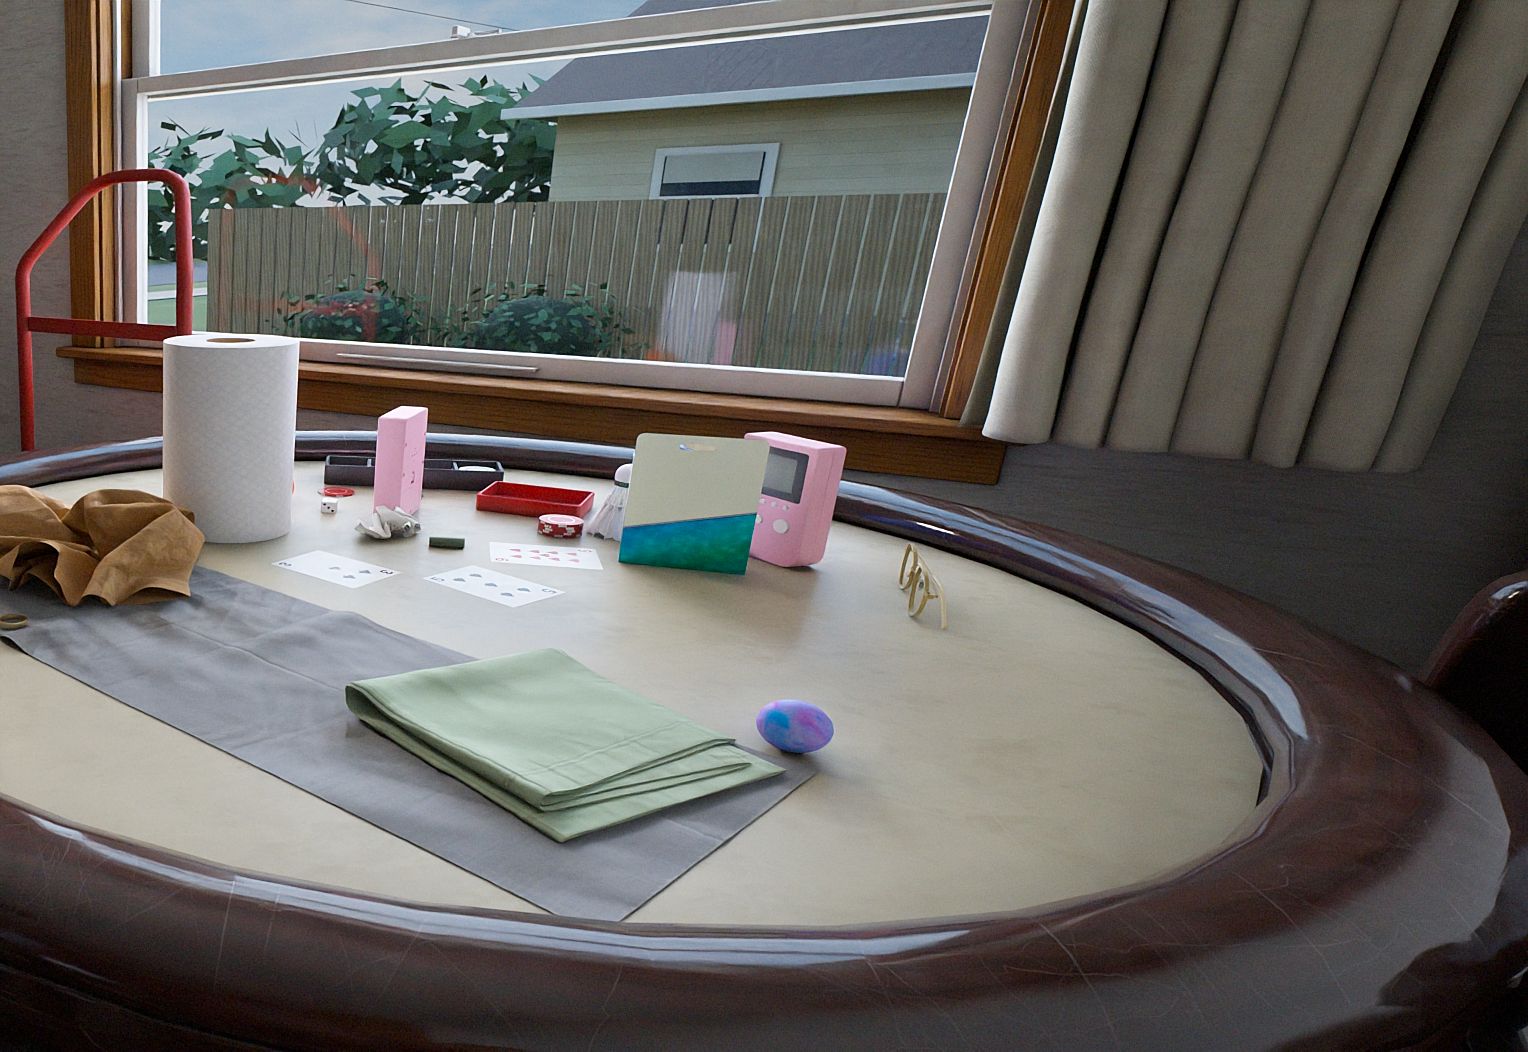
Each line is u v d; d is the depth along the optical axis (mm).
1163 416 1066
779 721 607
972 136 1232
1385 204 1004
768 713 615
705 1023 375
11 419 2324
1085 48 1040
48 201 2097
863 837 532
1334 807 502
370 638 792
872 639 780
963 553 965
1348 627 1107
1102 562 857
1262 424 1019
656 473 926
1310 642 687
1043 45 1132
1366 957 403
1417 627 1077
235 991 403
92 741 640
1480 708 700
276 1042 398
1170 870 470
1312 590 1117
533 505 1106
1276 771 562
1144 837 529
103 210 2019
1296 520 1112
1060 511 1231
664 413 1438
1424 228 917
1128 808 555
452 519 1105
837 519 1086
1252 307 1005
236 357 974
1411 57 899
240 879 457
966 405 1197
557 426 1560
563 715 649
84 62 1936
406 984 395
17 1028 494
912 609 833
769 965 397
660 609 845
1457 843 470
